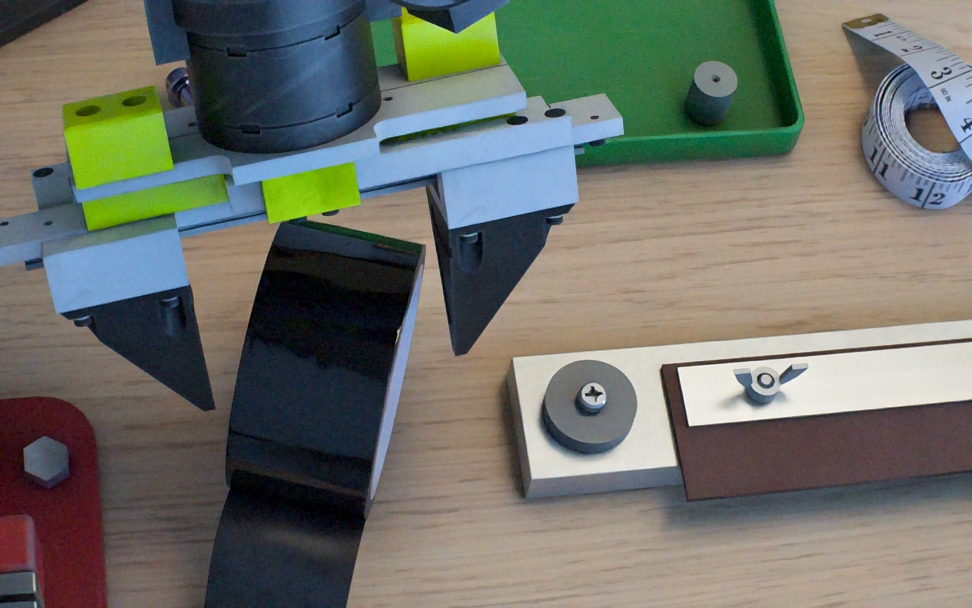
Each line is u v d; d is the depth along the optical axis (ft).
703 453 2.403
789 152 2.718
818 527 2.448
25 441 2.356
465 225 2.059
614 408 2.404
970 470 2.426
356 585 2.357
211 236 2.570
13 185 2.580
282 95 1.915
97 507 2.328
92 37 2.706
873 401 2.452
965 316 2.616
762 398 2.423
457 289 2.139
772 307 2.595
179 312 2.065
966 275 2.648
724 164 2.698
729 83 2.667
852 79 2.790
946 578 2.428
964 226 2.686
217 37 1.896
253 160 1.937
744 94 2.746
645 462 2.405
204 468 2.412
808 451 2.417
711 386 2.441
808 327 2.586
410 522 2.403
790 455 2.412
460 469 2.443
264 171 1.938
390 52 2.725
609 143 2.621
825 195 2.689
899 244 2.662
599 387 2.395
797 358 2.472
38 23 2.695
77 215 2.027
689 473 2.389
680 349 2.485
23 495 2.322
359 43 1.947
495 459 2.454
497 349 2.528
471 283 2.137
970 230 2.684
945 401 2.461
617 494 2.446
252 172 1.936
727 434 2.419
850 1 2.859
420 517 2.407
